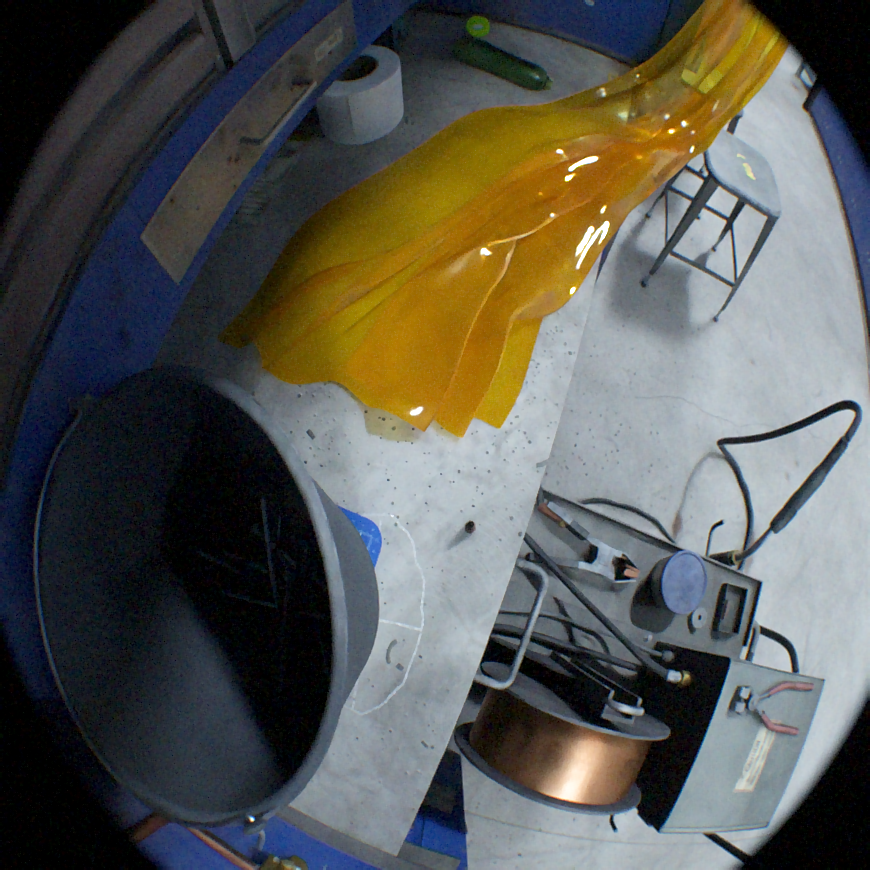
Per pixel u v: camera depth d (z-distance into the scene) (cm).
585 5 66.7
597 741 41.8
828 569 130.9
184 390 28.1
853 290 168.5
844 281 169.6
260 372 55.7
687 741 45.9
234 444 38.9
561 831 111.9
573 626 71.4
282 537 49.3
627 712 38.6
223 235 62.0
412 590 48.9
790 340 157.8
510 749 45.1
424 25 78.0
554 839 111.0
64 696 19.7
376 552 49.7
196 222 39.7
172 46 27.8
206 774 25.0
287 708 43.3
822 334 159.4
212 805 20.3
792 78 239.5
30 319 23.0
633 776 43.1
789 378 153.0
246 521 49.7
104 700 23.9
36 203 19.4
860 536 133.2
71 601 25.7
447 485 51.9
